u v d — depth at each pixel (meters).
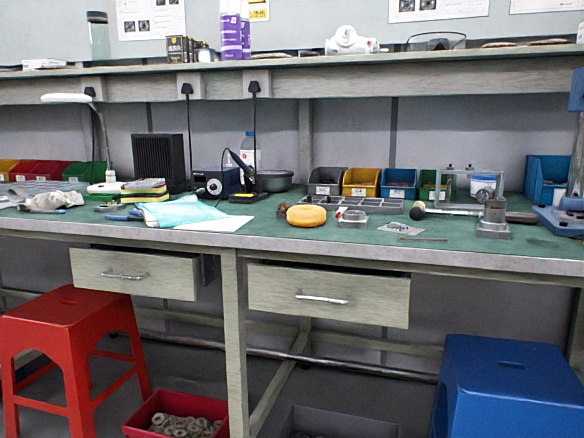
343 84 1.324
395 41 1.406
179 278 1.038
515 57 1.172
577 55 1.135
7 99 1.711
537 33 1.288
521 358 1.052
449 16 1.344
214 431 1.363
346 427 1.354
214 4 1.551
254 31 1.532
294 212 0.991
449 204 1.213
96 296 1.442
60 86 1.625
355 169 1.509
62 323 1.254
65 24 1.747
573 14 1.252
